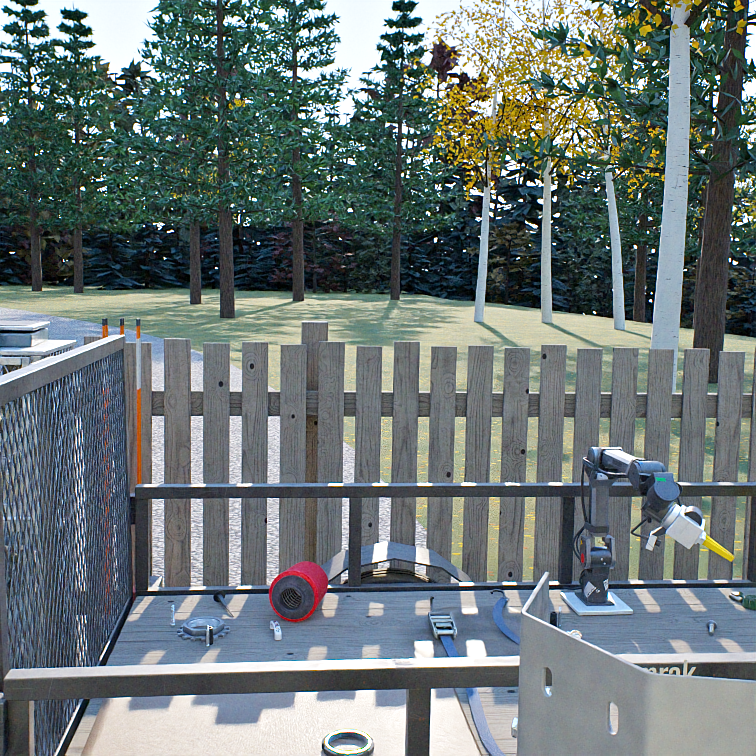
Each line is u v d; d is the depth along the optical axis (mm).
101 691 1410
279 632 2361
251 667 1445
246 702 2003
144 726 1893
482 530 3332
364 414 3247
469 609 2599
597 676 673
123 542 2551
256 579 3268
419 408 3282
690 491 2800
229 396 3196
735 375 3366
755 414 3389
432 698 2040
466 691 2088
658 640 2411
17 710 1406
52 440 1785
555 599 2690
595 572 2615
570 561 2788
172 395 3175
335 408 3235
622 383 3328
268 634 2397
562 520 2775
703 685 627
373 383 3239
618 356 3316
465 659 1490
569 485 2762
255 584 3270
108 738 1841
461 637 2401
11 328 2772
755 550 2842
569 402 3334
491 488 2738
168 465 3198
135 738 1843
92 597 2123
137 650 2284
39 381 1667
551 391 3305
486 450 3303
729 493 2813
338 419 3240
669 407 3354
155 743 1825
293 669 1441
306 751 1805
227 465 3218
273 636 2384
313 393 3240
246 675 1430
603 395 3344
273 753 1796
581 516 3363
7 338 2768
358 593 2707
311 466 3304
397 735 1875
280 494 2678
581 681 687
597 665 673
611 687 662
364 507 3281
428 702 1469
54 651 1831
